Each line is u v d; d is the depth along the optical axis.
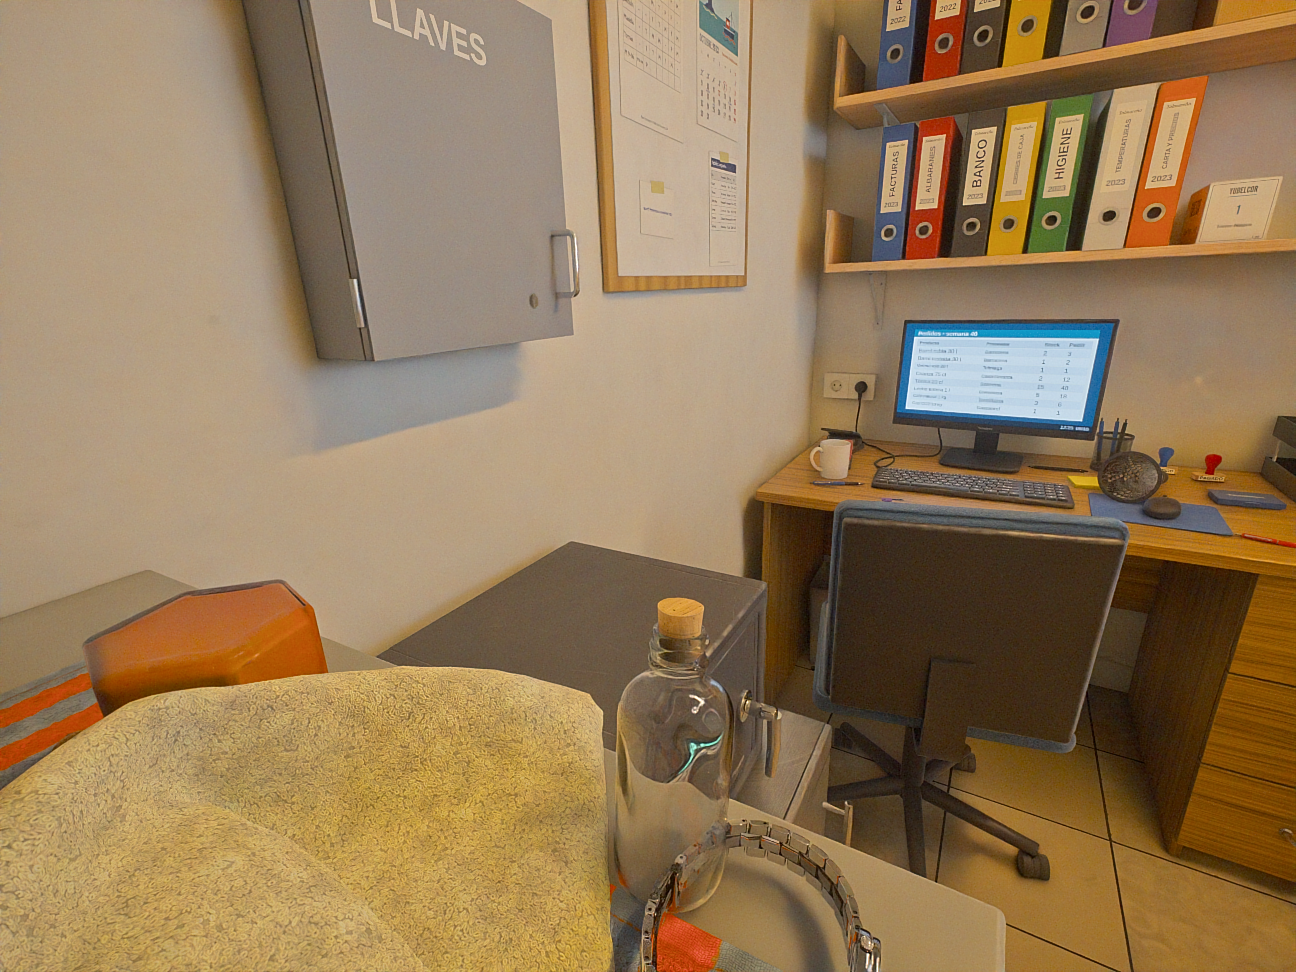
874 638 1.103
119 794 0.180
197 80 0.486
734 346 1.489
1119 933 1.246
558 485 0.953
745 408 1.610
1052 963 1.195
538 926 0.185
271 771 0.220
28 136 0.412
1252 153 1.478
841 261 1.866
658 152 1.048
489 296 0.662
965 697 1.077
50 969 0.142
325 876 0.185
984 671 1.064
